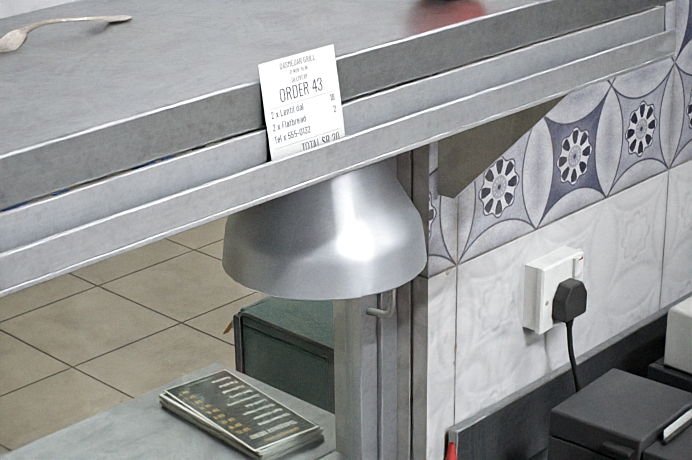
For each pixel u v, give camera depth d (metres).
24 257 0.902
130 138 0.964
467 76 1.190
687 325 1.905
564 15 1.271
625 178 1.985
